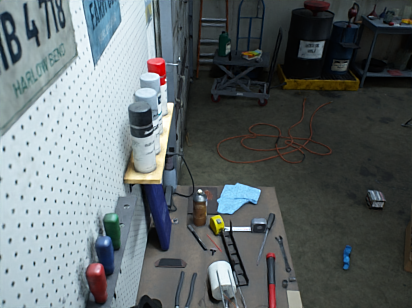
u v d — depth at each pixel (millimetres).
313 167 3653
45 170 532
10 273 439
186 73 4519
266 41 5455
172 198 1831
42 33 510
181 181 3429
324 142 4047
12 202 441
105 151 855
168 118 1347
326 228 2962
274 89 5197
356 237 2888
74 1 638
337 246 2807
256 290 1402
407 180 3507
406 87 5336
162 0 1699
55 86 562
